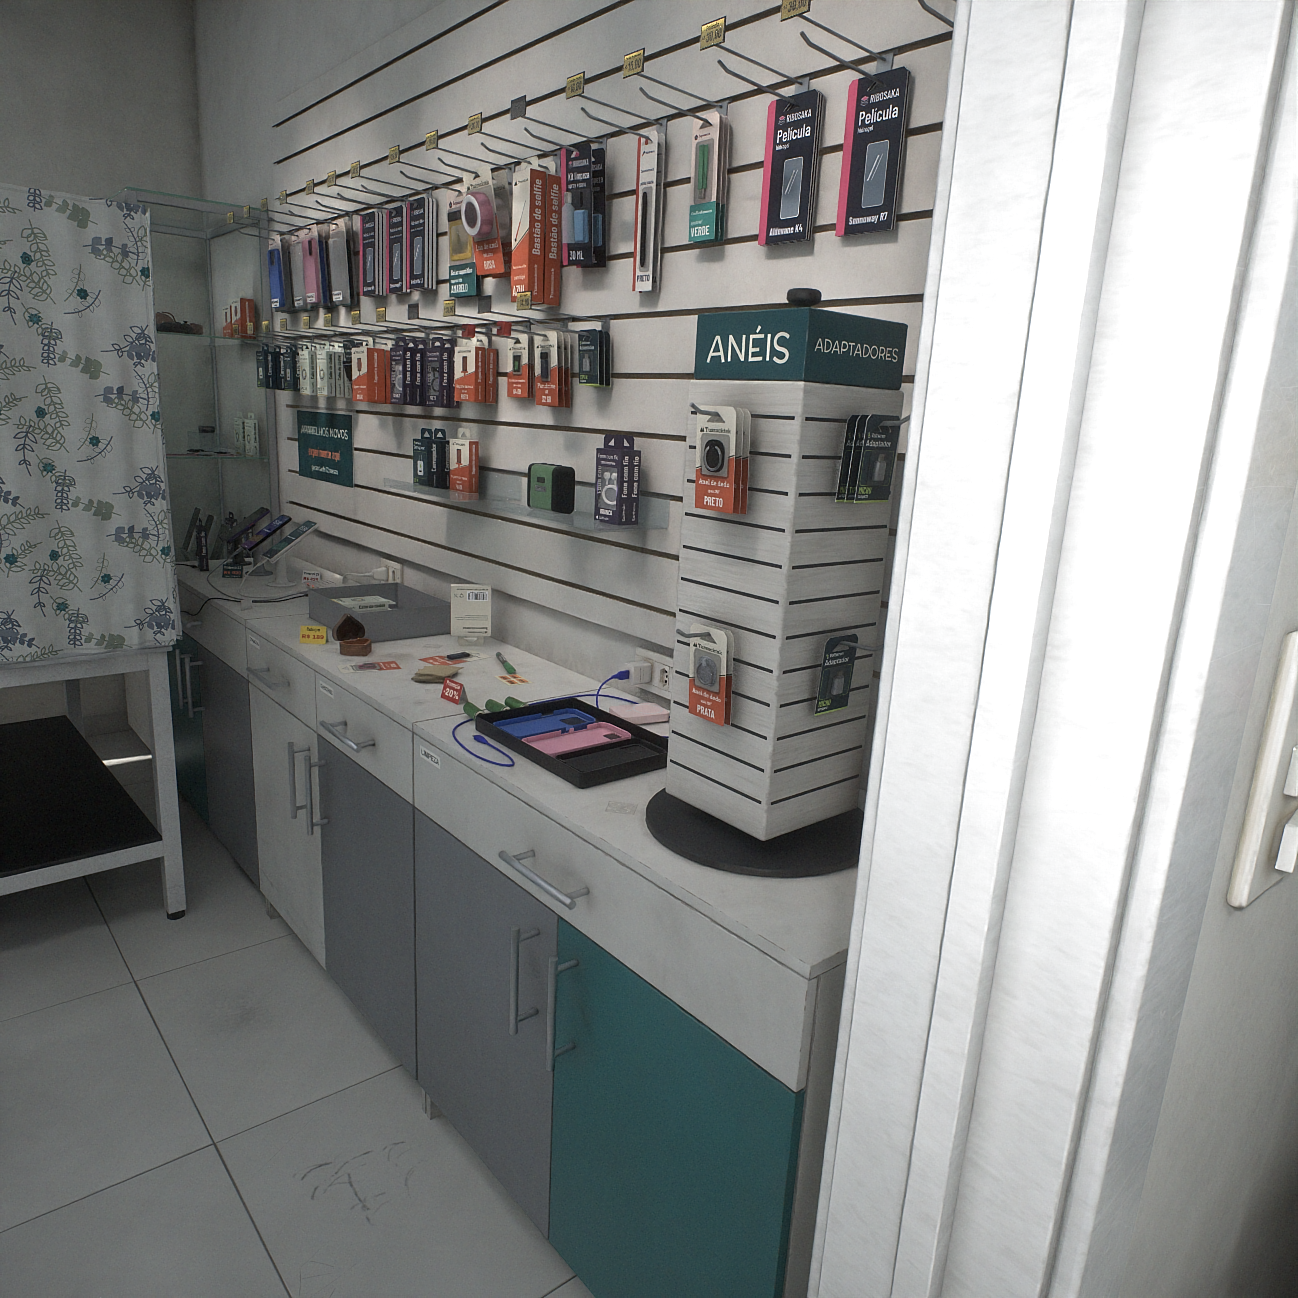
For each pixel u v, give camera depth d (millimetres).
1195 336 279
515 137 1837
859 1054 415
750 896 1057
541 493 1736
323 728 1888
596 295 1701
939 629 359
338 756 1843
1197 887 337
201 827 2873
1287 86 259
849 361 1032
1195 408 282
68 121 3105
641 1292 1233
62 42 3048
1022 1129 356
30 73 3013
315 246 2496
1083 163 286
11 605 1959
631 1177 1219
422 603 2285
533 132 1790
